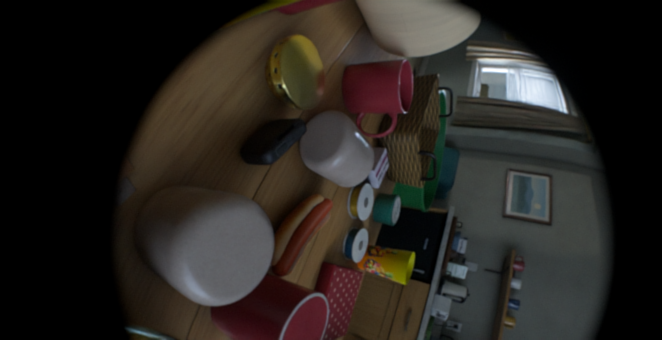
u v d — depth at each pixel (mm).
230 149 202
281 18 206
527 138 1989
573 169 1923
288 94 211
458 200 2176
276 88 208
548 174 1968
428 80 513
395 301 1399
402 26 281
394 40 314
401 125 471
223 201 132
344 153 254
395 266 497
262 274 170
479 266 1882
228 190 210
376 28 310
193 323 200
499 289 1762
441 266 1426
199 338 207
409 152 494
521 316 1634
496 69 2881
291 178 287
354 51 347
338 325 450
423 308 1334
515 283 1612
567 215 1796
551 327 1531
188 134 164
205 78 161
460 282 1880
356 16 325
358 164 286
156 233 122
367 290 1488
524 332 1584
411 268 558
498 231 1944
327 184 363
